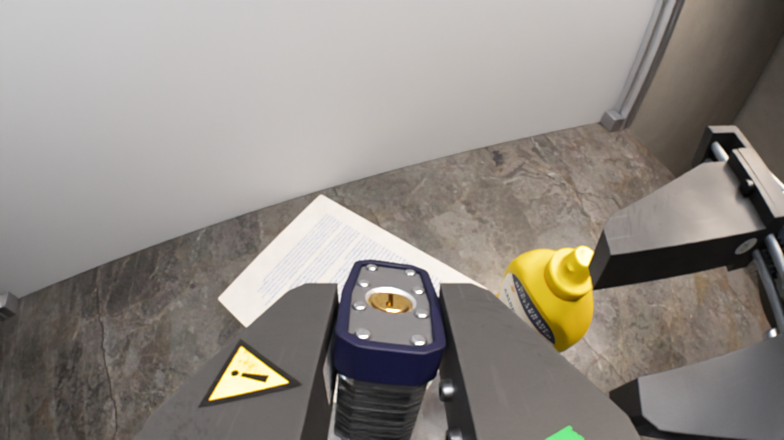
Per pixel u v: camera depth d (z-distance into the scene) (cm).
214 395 5.6
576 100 52.7
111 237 38.7
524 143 55.5
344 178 49.1
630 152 55.1
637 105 54.1
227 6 24.3
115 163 30.9
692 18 51.3
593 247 42.0
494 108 48.1
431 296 10.0
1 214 24.7
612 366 31.7
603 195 48.0
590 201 47.2
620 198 47.6
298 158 42.9
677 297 36.0
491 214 46.0
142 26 21.6
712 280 36.8
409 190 48.9
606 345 33.4
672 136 101.7
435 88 41.6
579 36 40.5
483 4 33.0
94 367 31.3
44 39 16.2
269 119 36.5
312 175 46.3
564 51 42.4
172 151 33.9
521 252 42.1
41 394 26.8
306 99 36.4
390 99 40.7
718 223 7.0
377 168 50.0
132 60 23.6
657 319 34.4
